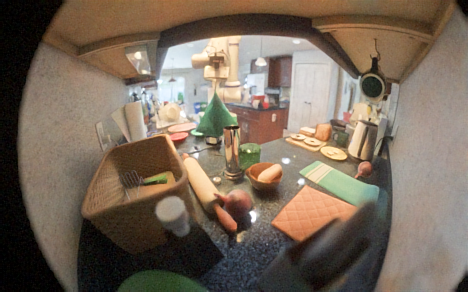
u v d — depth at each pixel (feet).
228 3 0.591
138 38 0.664
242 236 0.900
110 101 1.322
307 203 1.212
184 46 8.282
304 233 0.895
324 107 10.104
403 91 1.271
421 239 0.178
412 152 0.648
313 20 0.732
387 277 0.220
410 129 0.806
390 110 2.606
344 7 0.464
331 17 0.624
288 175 1.693
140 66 1.442
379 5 0.286
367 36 0.712
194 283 0.358
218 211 0.973
